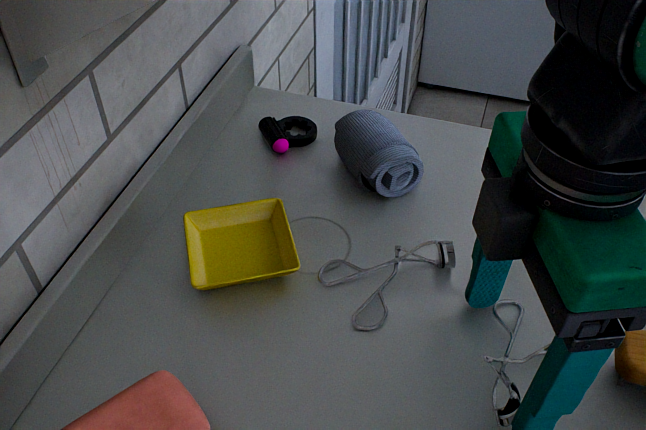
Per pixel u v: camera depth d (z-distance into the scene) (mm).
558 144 299
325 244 550
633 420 432
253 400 446
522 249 344
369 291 514
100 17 348
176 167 582
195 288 494
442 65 2130
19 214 417
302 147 644
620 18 234
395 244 550
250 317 497
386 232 560
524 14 1925
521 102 2161
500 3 1925
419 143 647
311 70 976
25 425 434
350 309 501
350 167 592
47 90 416
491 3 1934
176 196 595
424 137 654
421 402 444
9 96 384
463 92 2206
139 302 508
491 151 387
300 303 506
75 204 473
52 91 421
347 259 538
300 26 879
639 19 231
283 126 650
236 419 436
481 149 639
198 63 613
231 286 519
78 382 457
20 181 411
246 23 701
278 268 525
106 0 338
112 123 496
